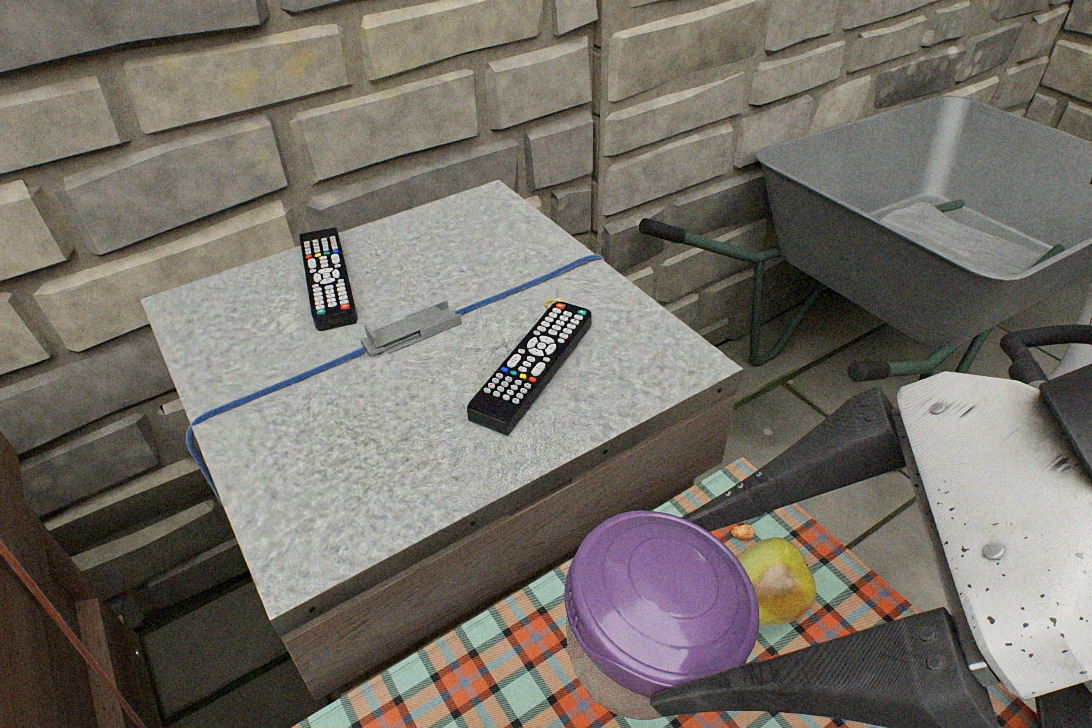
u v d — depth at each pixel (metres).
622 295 0.872
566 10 1.265
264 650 1.465
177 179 1.065
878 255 1.473
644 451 0.755
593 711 0.578
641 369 0.775
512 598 0.652
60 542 1.289
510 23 1.220
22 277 1.036
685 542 0.309
